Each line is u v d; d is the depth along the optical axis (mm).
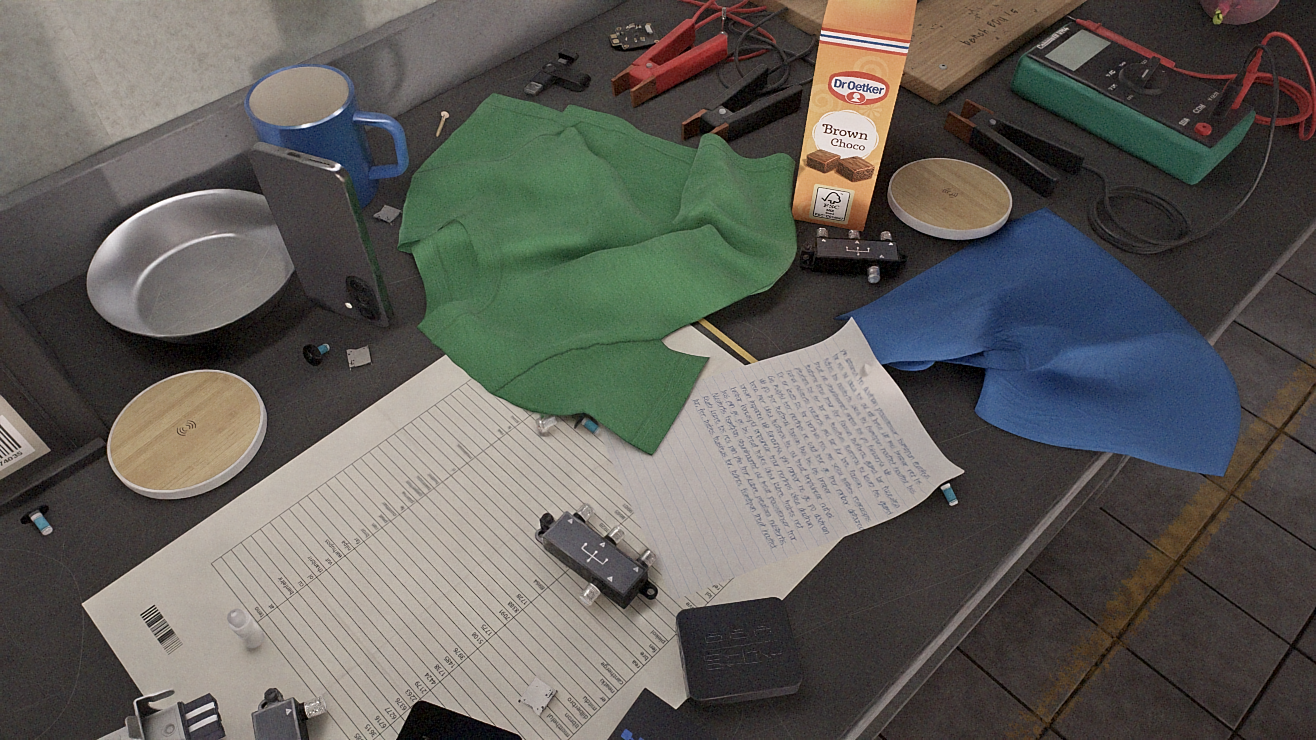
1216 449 675
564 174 768
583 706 536
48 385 583
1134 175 823
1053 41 874
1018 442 650
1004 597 1544
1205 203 802
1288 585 1562
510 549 595
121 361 685
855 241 745
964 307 680
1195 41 950
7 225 674
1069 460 642
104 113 694
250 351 692
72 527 602
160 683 541
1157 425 662
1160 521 1633
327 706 534
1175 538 1614
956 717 1424
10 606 569
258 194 737
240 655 551
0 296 531
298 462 633
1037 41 947
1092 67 849
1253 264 758
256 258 738
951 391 676
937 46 908
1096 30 943
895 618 571
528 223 753
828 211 768
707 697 527
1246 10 932
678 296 708
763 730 529
